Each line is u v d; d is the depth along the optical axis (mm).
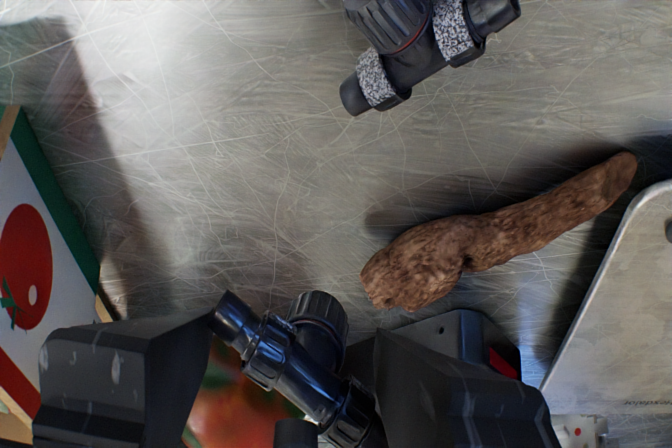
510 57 248
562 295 367
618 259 306
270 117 280
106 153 303
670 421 501
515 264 348
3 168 268
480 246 305
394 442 208
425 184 305
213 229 342
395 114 274
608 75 249
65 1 239
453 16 213
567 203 285
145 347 158
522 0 228
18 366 282
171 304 403
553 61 247
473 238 305
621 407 434
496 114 270
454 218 310
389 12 207
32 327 296
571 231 324
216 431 374
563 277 354
